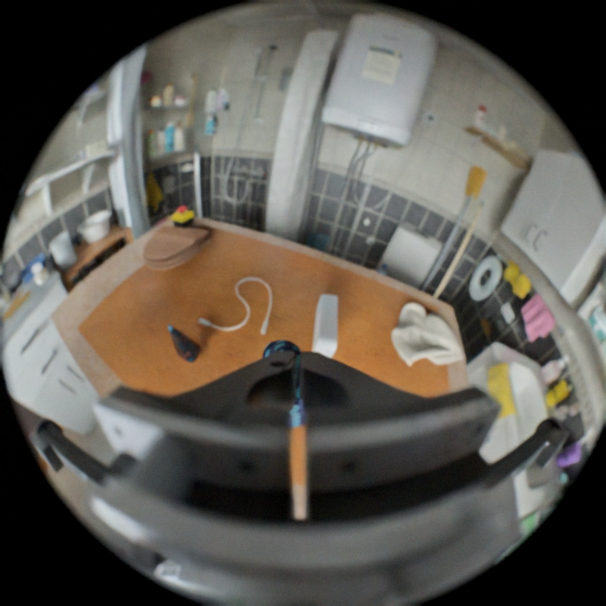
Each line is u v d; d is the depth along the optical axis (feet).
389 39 0.915
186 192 4.080
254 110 3.213
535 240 1.584
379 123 2.095
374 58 1.277
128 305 1.326
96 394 2.018
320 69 1.854
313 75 1.929
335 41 1.405
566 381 1.094
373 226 4.671
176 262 1.780
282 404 0.250
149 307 1.378
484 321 3.234
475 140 2.277
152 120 1.931
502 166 2.412
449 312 2.202
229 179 4.689
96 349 0.975
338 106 2.061
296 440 1.018
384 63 1.305
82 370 0.823
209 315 1.479
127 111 1.121
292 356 0.302
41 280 0.892
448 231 4.060
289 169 3.489
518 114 1.280
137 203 2.407
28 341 0.679
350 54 1.313
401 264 4.191
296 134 2.881
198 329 1.372
